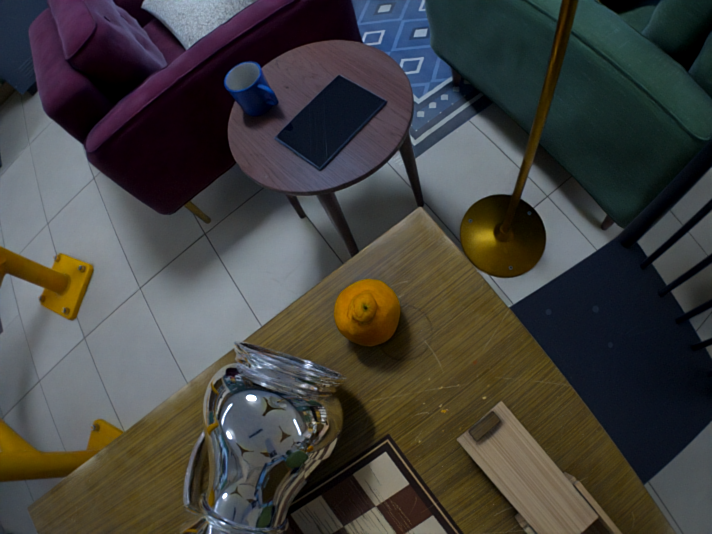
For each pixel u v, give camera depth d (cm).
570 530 35.2
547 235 121.0
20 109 202.1
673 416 61.7
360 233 133.5
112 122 89.4
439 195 131.6
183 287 141.5
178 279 142.8
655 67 64.1
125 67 87.2
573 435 41.3
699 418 60.2
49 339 149.0
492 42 95.9
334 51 90.5
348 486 44.8
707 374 61.9
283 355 47.9
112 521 48.8
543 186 125.3
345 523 43.7
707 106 60.2
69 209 165.4
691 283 106.7
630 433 63.1
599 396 66.3
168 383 132.9
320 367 47.2
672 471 93.8
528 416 43.0
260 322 132.2
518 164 129.0
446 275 49.3
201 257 143.1
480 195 128.8
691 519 87.6
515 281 119.5
